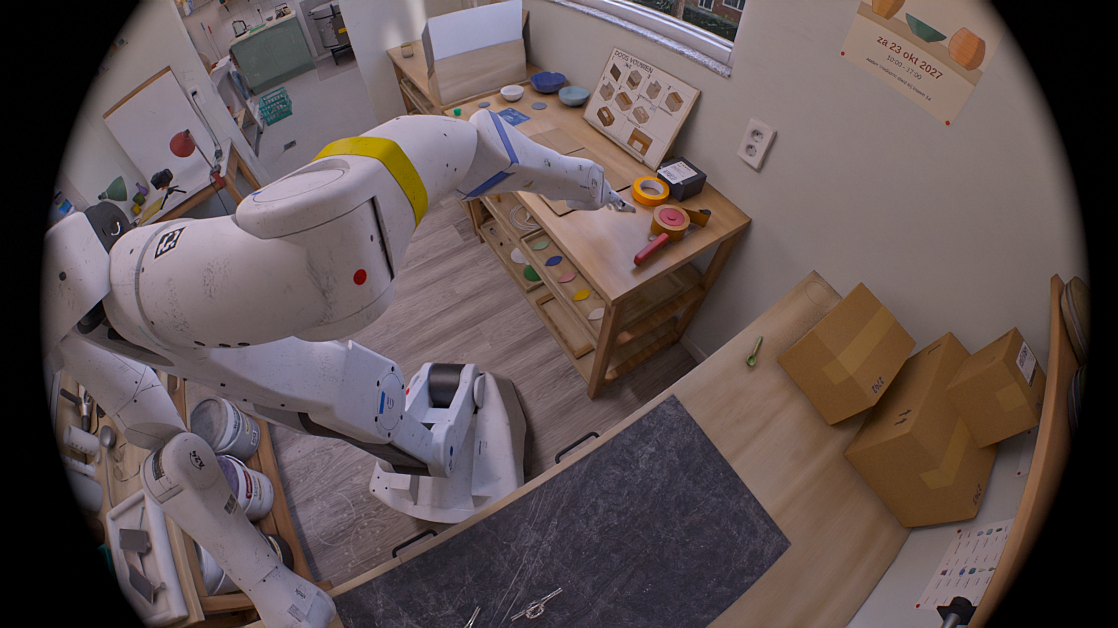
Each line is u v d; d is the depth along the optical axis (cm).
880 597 47.3
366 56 193.1
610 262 97.4
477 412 125.4
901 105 53.7
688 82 101.5
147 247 15.6
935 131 49.8
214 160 156.7
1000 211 43.6
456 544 59.1
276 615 32.7
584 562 58.1
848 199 76.6
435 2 190.1
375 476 111.1
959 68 38.6
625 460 68.4
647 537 60.4
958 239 54.8
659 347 167.1
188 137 124.6
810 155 80.3
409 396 111.1
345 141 23.9
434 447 88.6
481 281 201.8
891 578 49.4
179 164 153.8
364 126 299.1
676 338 173.2
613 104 124.5
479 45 132.6
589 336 127.1
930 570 41.6
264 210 16.7
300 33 352.9
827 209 83.5
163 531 56.4
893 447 54.0
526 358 177.6
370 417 53.0
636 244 101.1
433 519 109.6
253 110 312.7
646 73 110.6
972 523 40.8
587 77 142.0
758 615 51.3
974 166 45.3
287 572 38.4
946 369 55.8
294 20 334.7
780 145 86.7
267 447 133.9
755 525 60.6
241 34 310.8
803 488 64.1
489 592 54.7
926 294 66.9
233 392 34.9
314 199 17.9
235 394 36.3
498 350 179.6
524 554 58.7
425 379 121.6
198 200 149.5
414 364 174.4
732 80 88.1
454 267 206.9
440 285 200.1
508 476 113.7
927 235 61.4
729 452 69.1
